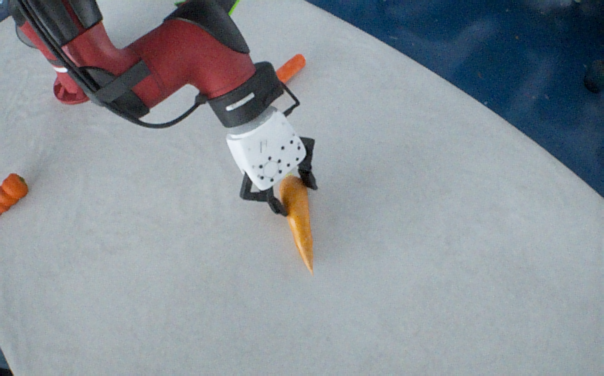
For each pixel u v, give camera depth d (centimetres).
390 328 54.7
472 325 54.3
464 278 58.6
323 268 60.0
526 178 68.5
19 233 63.0
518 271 58.6
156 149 73.0
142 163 71.2
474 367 50.8
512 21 230.7
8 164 71.9
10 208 65.9
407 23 222.5
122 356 52.1
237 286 58.5
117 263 60.4
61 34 32.1
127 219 64.7
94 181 69.1
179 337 54.1
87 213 65.4
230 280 59.0
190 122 76.3
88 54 34.5
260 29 92.8
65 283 58.1
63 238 62.6
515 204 65.7
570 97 191.7
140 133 75.3
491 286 57.6
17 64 91.6
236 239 62.9
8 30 103.5
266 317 55.9
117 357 52.0
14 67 91.0
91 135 75.3
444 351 52.4
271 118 52.1
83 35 33.5
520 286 57.2
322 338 54.2
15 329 53.0
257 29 92.9
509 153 71.8
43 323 54.0
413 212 65.1
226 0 100.1
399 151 72.0
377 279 58.9
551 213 64.3
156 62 39.5
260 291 58.1
